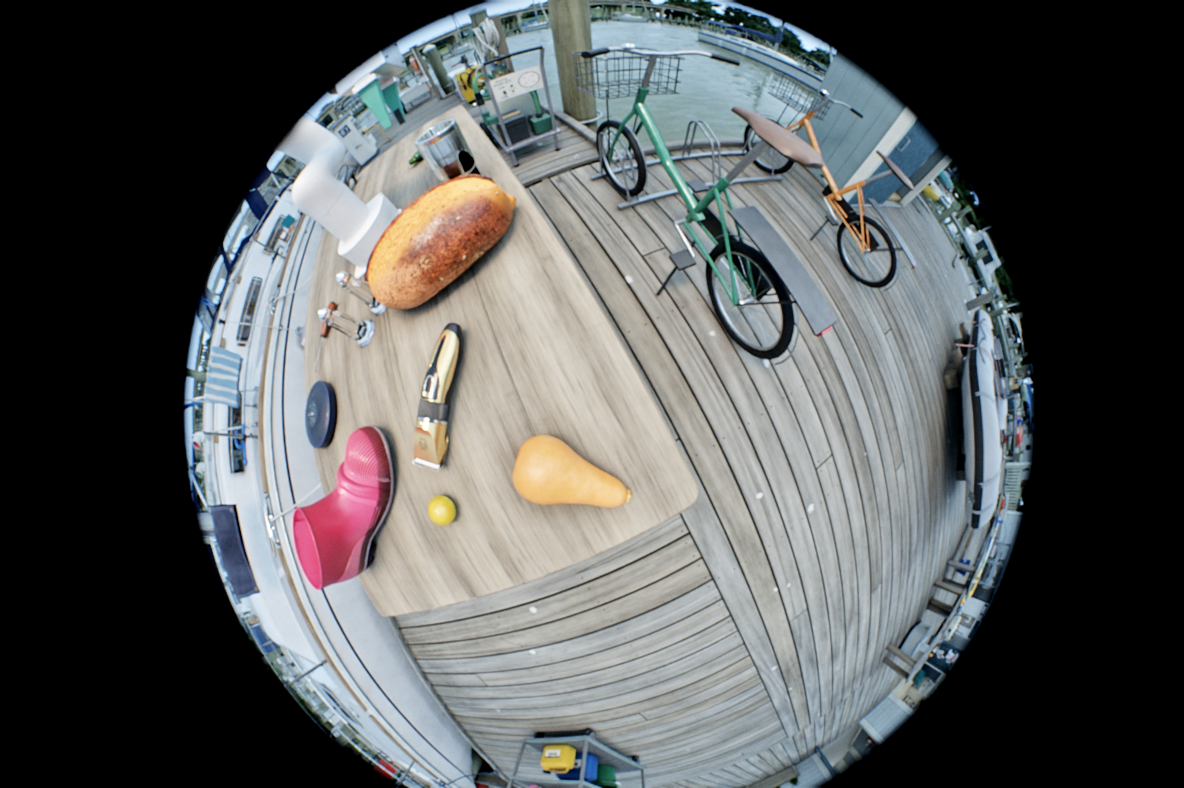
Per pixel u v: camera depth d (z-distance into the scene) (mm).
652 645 1072
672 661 1057
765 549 1105
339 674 443
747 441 1148
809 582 1070
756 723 936
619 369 313
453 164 268
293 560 623
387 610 289
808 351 1176
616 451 305
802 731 830
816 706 894
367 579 295
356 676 577
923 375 1138
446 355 284
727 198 687
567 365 314
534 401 312
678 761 900
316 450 316
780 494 1123
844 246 1233
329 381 326
